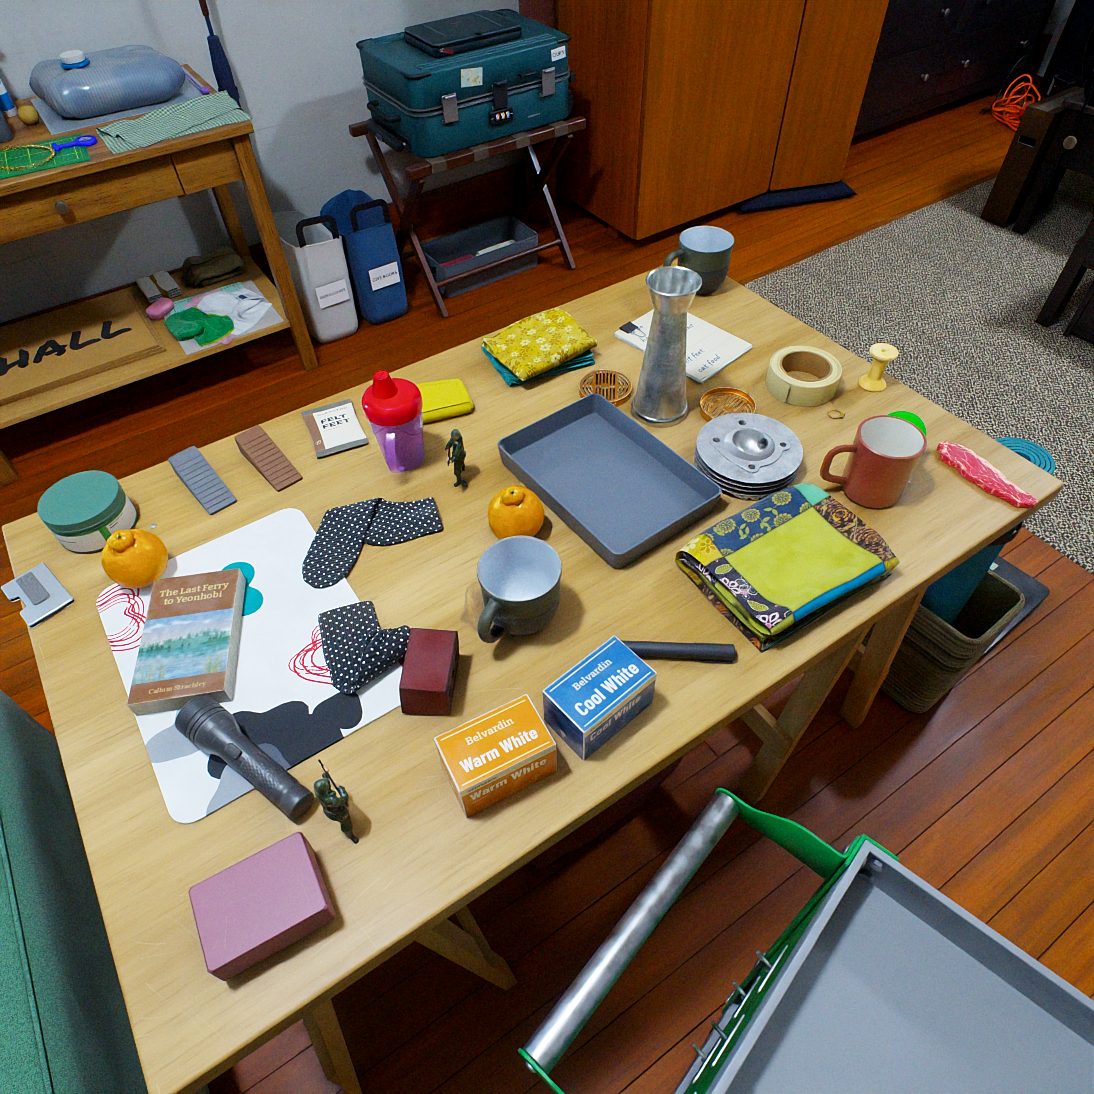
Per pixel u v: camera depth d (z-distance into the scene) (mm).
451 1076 1207
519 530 918
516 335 1196
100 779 763
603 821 1355
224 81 2203
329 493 1022
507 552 854
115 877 700
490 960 1102
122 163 1788
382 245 2408
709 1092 567
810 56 2702
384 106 2279
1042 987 609
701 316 1274
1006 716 1585
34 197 1758
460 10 2543
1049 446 2110
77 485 963
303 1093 1196
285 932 628
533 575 882
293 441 1093
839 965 652
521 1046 1229
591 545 938
